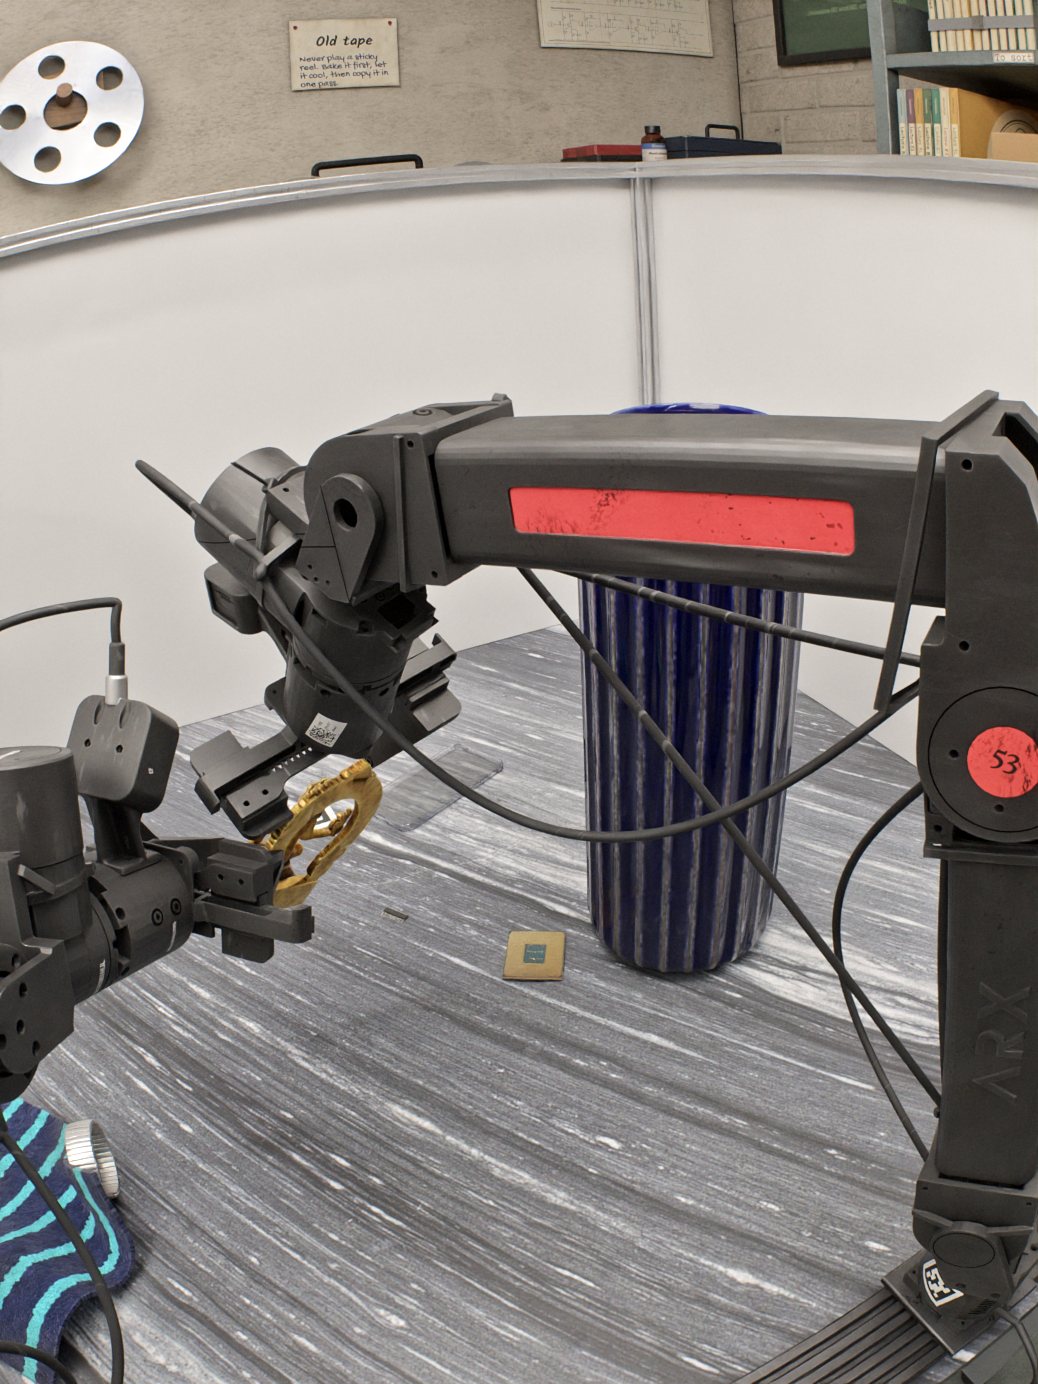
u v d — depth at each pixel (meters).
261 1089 0.616
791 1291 0.448
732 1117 0.572
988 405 0.268
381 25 1.395
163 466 0.952
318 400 0.997
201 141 1.370
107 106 1.236
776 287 0.900
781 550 0.280
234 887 0.437
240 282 0.904
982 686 0.242
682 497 0.293
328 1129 0.585
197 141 1.366
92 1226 0.497
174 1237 0.500
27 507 0.900
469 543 0.350
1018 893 0.277
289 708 0.481
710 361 1.042
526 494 0.327
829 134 1.575
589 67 1.593
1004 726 0.243
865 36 1.374
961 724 0.251
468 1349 0.435
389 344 1.005
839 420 0.288
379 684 0.449
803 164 0.780
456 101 1.525
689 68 1.675
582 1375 0.415
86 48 1.179
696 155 1.576
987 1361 0.835
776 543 0.281
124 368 0.889
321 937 0.759
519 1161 0.556
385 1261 0.491
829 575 0.274
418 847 0.860
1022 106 1.150
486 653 1.196
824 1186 0.512
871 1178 0.511
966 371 0.714
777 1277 0.458
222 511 0.425
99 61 1.198
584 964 0.715
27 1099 0.595
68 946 0.350
